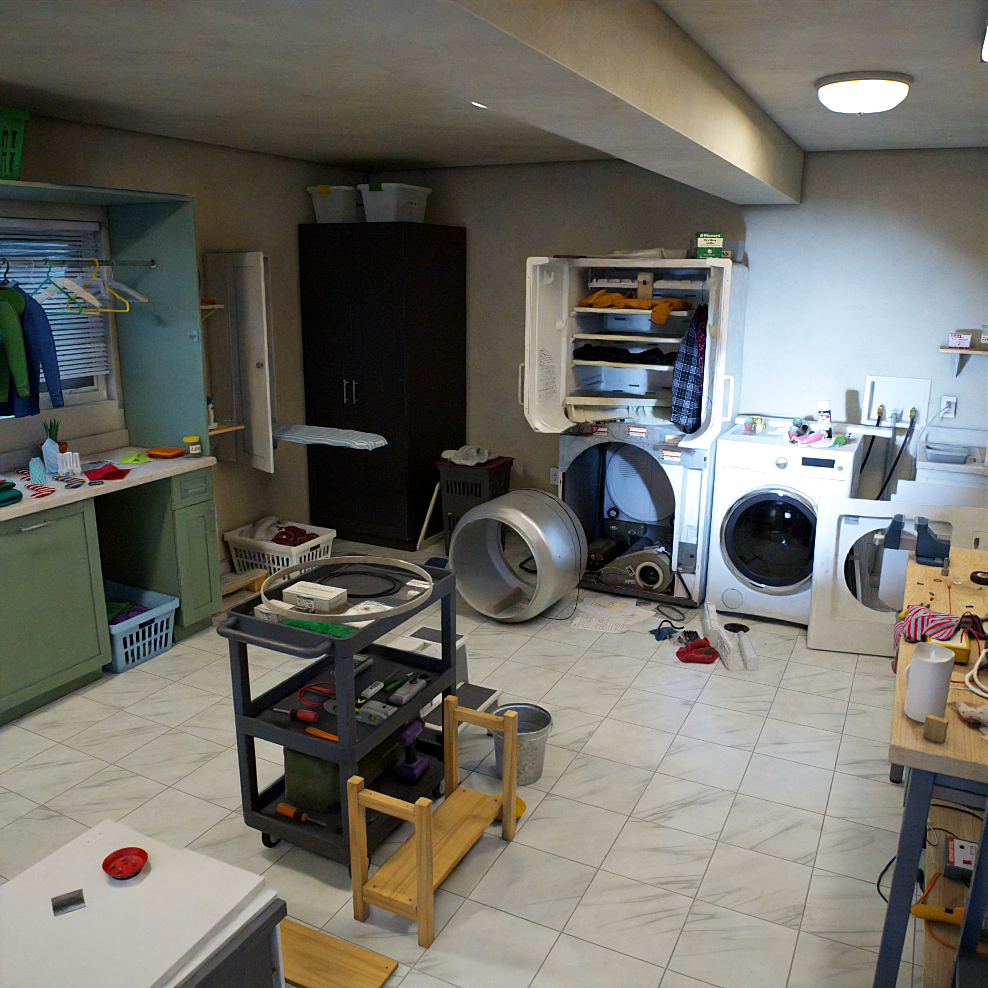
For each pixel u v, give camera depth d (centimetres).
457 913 245.1
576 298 475.6
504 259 571.0
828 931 237.8
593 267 486.0
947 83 297.5
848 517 419.9
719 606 464.1
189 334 402.4
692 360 440.0
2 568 326.7
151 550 416.1
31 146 375.3
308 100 350.9
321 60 283.5
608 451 534.9
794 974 222.6
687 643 421.1
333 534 520.7
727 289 385.3
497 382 593.2
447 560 542.9
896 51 258.1
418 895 228.3
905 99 327.5
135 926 185.9
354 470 564.8
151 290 413.3
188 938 183.0
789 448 428.4
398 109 370.7
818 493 427.3
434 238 543.2
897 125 384.0
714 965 226.0
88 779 306.7
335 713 264.3
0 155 308.0
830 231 478.1
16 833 275.0
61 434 408.7
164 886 198.8
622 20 198.5
